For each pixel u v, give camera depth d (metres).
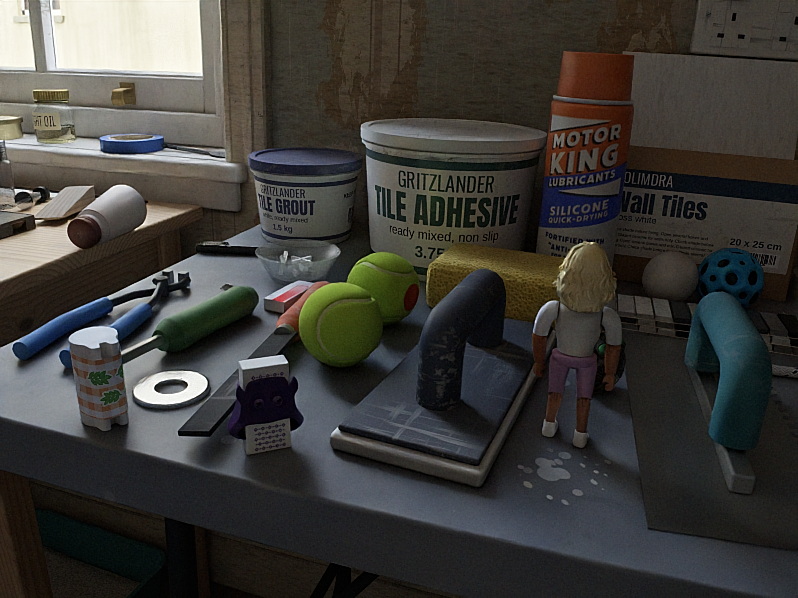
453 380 0.449
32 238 0.859
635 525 0.375
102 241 0.836
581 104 0.653
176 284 0.685
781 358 0.592
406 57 0.920
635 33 0.825
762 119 0.751
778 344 0.605
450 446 0.414
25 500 0.820
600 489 0.406
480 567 0.370
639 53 0.784
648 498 0.397
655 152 0.725
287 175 0.818
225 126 1.022
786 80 0.741
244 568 1.302
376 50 0.929
